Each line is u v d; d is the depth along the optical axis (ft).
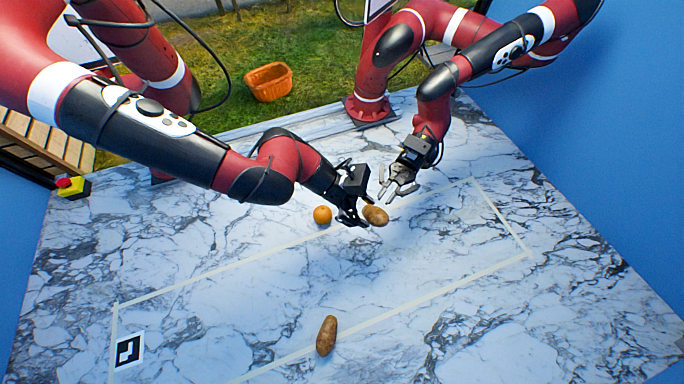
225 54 9.148
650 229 2.329
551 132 2.899
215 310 2.416
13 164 2.685
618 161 2.397
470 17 2.536
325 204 2.982
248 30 9.935
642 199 2.316
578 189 2.814
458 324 2.327
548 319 2.337
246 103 7.800
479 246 2.698
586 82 2.441
